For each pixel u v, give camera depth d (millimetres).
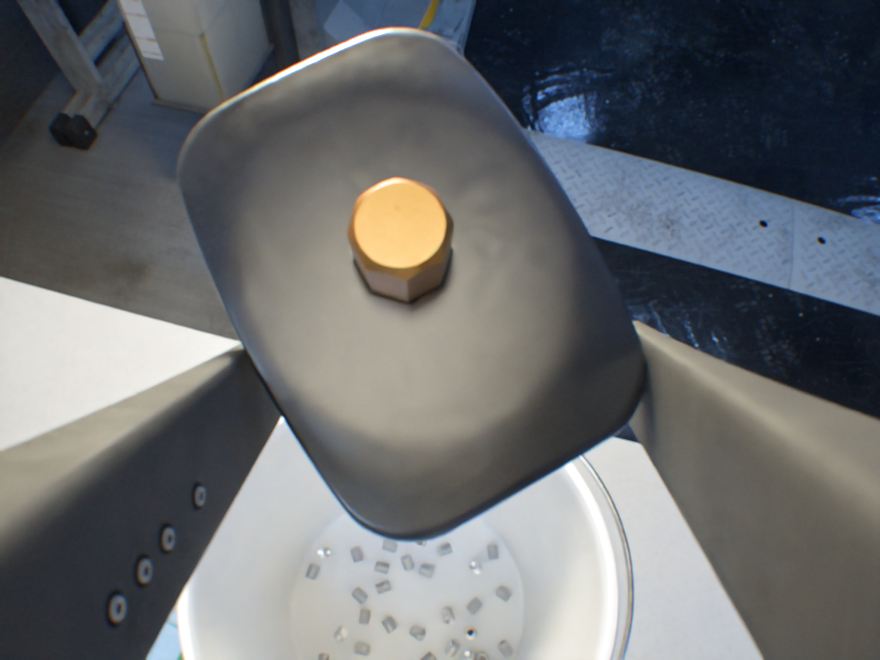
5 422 774
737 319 1704
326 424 100
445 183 108
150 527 70
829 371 1645
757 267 1765
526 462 101
